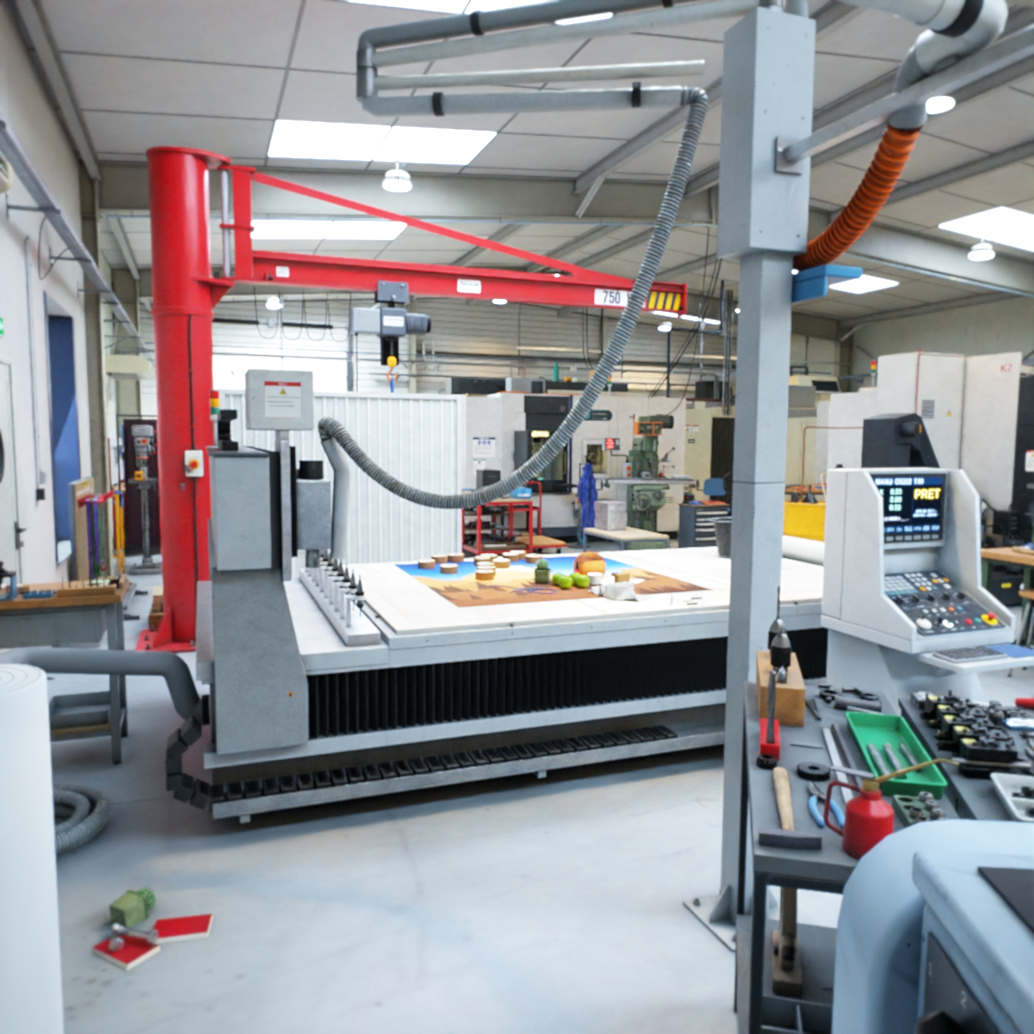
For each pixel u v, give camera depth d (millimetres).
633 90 2839
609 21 2694
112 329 14128
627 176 10774
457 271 7162
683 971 2570
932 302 17225
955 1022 563
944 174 10325
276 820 3558
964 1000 562
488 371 20961
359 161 9372
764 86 2485
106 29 5960
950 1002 584
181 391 6288
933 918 627
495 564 5325
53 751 4312
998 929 544
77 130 7342
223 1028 2307
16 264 5493
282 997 2436
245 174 6447
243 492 3207
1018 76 7587
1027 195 10861
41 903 1660
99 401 8983
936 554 4170
